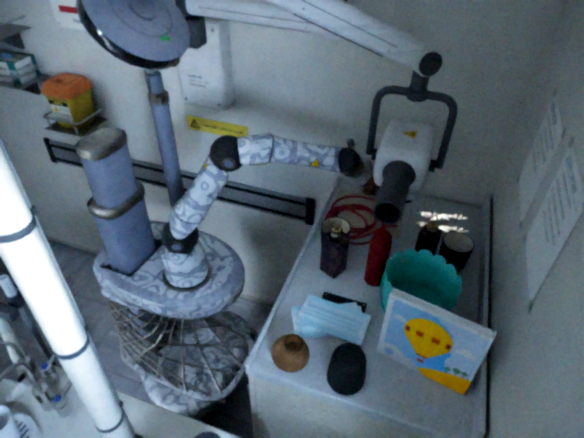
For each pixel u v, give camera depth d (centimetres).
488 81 129.1
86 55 173.3
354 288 124.1
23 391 109.9
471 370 94.5
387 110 144.9
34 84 189.6
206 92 154.3
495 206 140.5
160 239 160.0
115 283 145.7
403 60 98.4
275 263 208.9
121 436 89.0
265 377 104.5
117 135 127.0
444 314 91.2
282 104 156.7
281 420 116.4
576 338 59.7
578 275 64.0
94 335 214.3
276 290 220.8
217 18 131.1
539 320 75.7
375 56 135.8
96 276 151.2
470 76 129.9
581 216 68.2
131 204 137.1
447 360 96.8
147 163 196.1
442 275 118.2
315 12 86.7
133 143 193.3
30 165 228.0
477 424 91.0
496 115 134.1
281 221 191.2
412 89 105.4
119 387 194.1
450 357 95.8
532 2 114.1
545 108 106.7
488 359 103.5
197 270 139.5
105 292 154.9
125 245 142.3
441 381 101.7
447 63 129.9
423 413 97.1
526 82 125.8
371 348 109.4
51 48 177.1
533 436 66.3
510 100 130.1
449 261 126.1
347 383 97.2
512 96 129.3
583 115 78.4
